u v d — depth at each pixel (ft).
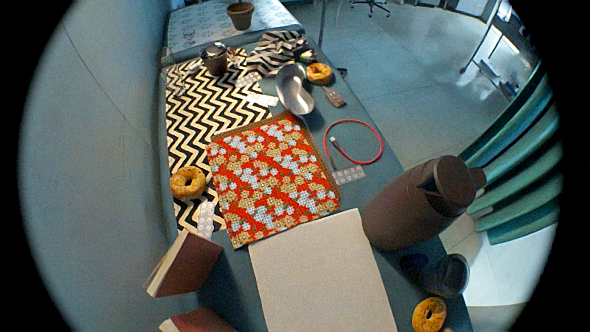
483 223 2.574
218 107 1.985
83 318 0.462
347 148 1.802
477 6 8.713
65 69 0.696
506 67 7.057
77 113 0.823
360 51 6.155
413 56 6.253
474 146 2.890
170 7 3.801
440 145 4.630
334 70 2.262
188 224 1.489
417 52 6.402
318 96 2.064
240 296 1.285
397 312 1.224
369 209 1.385
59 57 0.623
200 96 2.055
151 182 1.623
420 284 1.279
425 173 0.916
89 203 0.810
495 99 5.666
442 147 4.606
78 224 0.684
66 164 0.691
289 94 2.064
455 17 8.951
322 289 1.290
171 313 1.163
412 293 1.279
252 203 1.544
